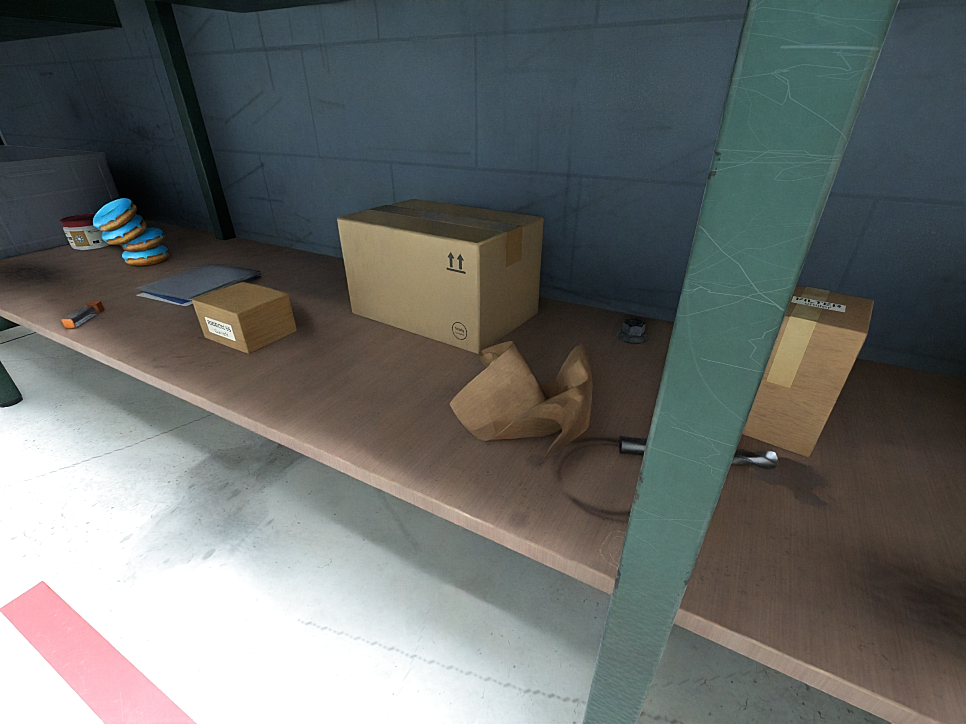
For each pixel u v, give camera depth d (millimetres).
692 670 549
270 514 756
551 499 484
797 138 157
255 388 670
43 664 559
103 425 962
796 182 163
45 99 1643
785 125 157
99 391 1073
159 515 756
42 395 1060
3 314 931
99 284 1042
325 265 1148
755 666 552
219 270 1073
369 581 651
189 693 531
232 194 1380
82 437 929
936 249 672
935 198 648
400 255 754
